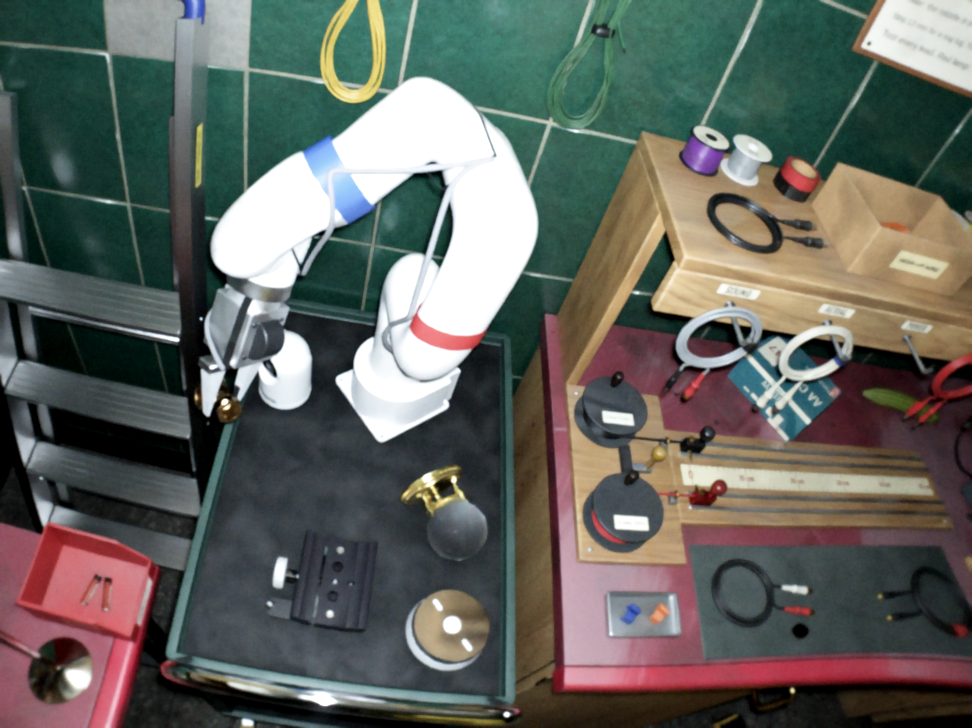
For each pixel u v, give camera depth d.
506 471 0.904
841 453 0.934
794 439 0.968
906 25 0.660
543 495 0.922
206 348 0.975
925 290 0.697
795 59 0.723
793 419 0.940
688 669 0.674
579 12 0.713
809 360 1.009
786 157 0.828
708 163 0.754
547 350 1.017
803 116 0.779
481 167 0.617
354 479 0.867
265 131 0.853
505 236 0.586
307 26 0.743
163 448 1.508
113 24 0.741
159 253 1.026
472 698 0.664
